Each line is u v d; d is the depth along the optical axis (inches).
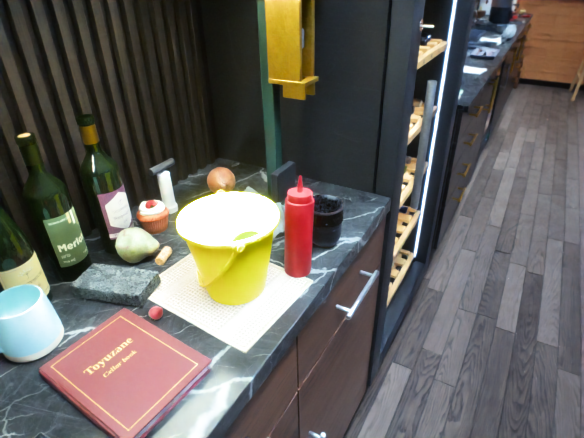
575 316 78.08
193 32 43.78
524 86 217.44
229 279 28.50
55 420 23.03
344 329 41.98
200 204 30.96
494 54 110.69
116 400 23.27
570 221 106.15
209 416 23.19
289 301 30.83
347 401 51.80
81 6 32.65
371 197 44.10
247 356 26.72
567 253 94.75
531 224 105.27
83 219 37.80
